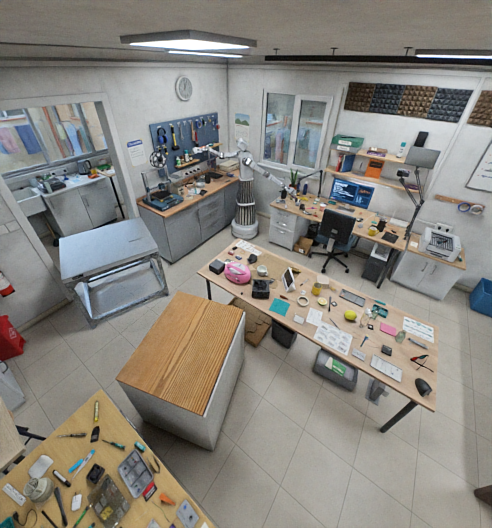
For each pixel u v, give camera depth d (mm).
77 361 2312
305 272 2326
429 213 2971
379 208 3304
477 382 2197
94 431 1273
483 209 2571
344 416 1977
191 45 1473
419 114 2553
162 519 1030
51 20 896
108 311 2794
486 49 1472
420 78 2439
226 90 3805
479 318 2782
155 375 1497
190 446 1805
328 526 1482
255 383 2182
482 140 2380
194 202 3246
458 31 923
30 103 1982
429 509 1539
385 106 2694
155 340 1689
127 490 1101
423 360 1629
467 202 2678
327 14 741
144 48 2310
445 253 2658
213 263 2301
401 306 2917
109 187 4598
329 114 3139
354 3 608
